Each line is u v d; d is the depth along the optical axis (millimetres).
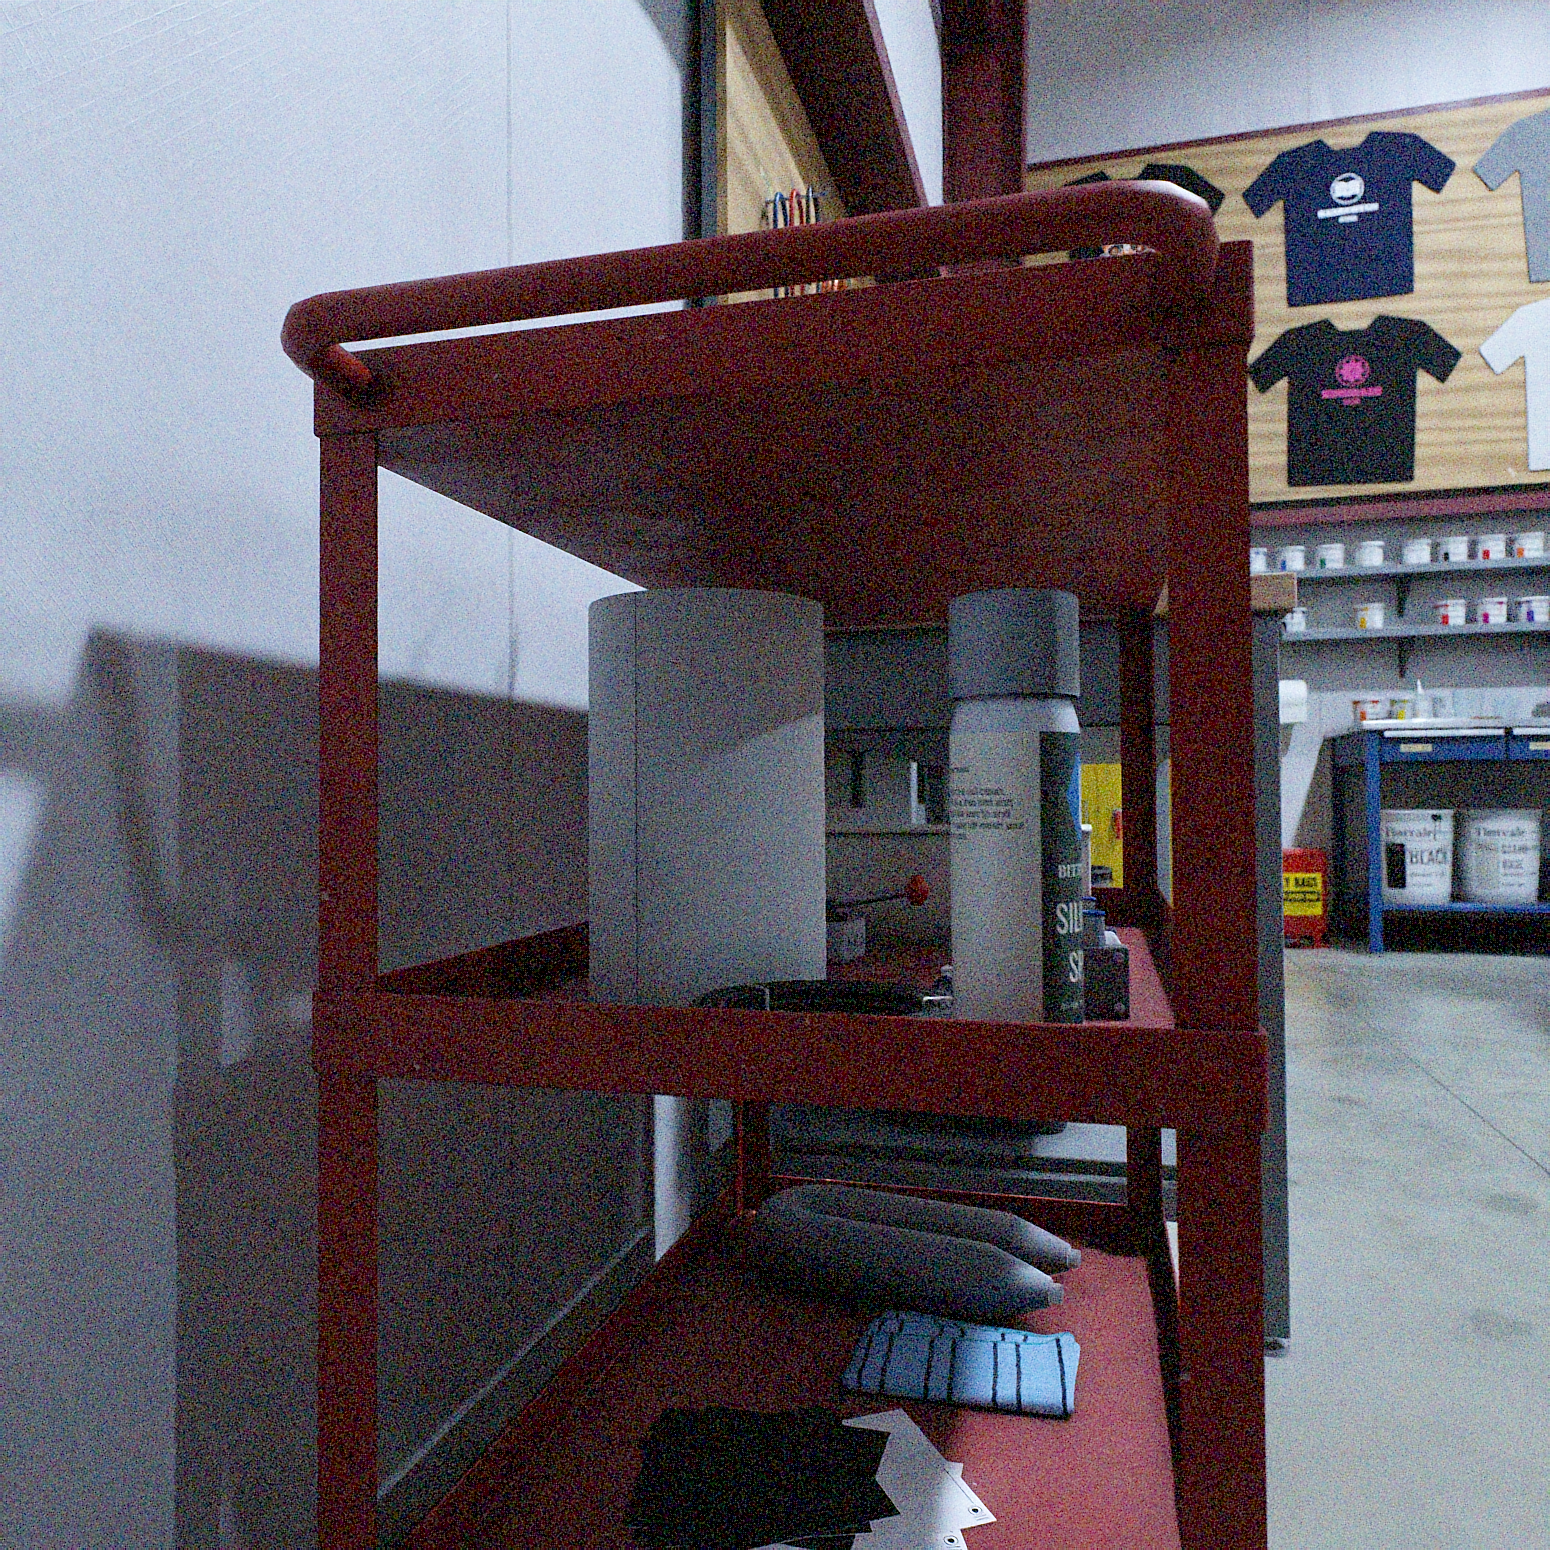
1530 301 4787
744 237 483
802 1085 544
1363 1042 2952
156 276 650
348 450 621
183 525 667
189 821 668
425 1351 896
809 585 1079
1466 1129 2187
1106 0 5474
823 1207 1197
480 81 1004
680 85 1509
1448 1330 1373
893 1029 533
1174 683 507
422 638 905
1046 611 562
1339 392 4964
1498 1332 1367
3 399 556
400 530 878
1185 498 507
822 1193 1211
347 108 821
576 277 502
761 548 916
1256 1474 491
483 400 596
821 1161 1465
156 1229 641
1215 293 502
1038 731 560
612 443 641
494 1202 1002
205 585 683
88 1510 595
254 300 726
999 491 749
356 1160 611
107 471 615
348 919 615
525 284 508
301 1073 760
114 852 616
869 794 2747
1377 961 4355
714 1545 743
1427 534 5064
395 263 876
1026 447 654
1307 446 4993
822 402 577
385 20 868
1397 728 4420
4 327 557
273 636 739
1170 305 500
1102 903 1260
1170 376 510
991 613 565
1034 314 523
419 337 907
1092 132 5479
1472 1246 1626
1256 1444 492
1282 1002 1316
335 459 623
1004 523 837
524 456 664
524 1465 835
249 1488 708
